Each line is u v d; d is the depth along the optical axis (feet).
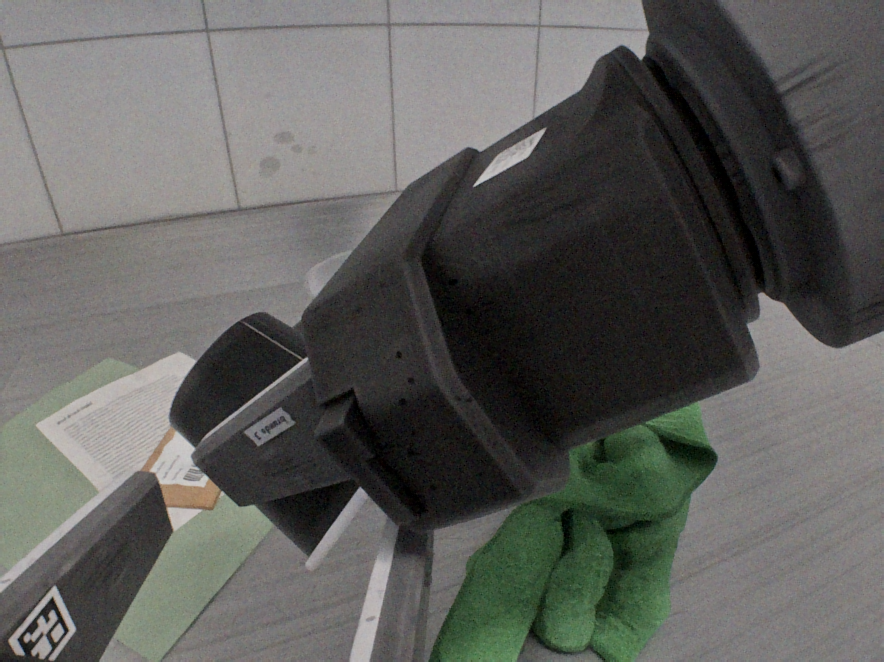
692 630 0.948
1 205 1.732
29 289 1.851
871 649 0.889
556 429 0.312
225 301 2.096
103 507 0.358
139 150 1.824
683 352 0.273
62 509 1.179
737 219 0.289
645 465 1.040
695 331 0.266
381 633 0.263
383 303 0.262
